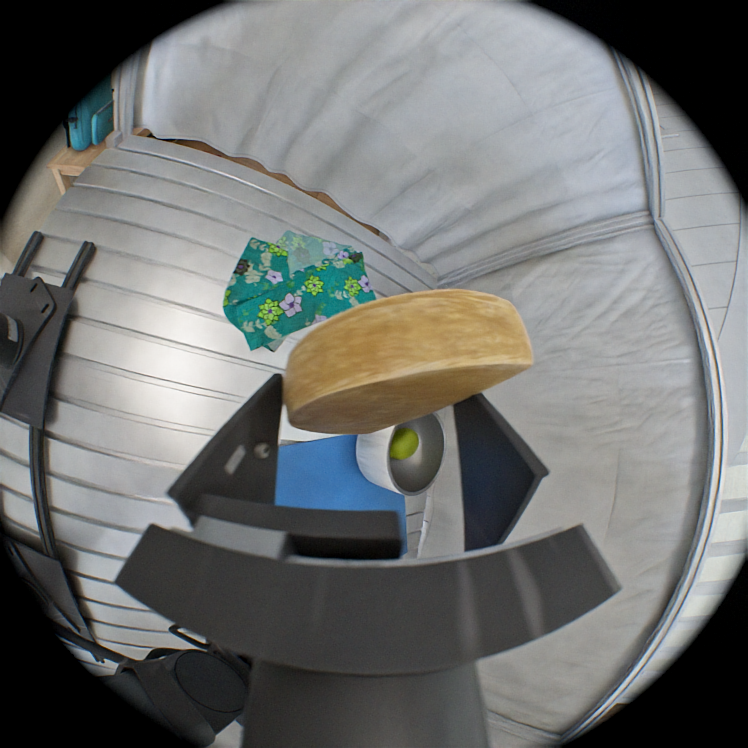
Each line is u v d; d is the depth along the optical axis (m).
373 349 0.061
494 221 0.413
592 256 0.330
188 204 0.238
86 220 0.116
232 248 0.297
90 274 0.145
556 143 0.185
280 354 0.350
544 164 0.233
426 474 0.434
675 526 0.127
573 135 0.154
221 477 0.056
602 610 0.159
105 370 0.180
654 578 0.114
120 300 0.186
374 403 0.082
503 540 0.057
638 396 0.253
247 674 0.063
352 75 0.149
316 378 0.070
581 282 0.359
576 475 0.322
